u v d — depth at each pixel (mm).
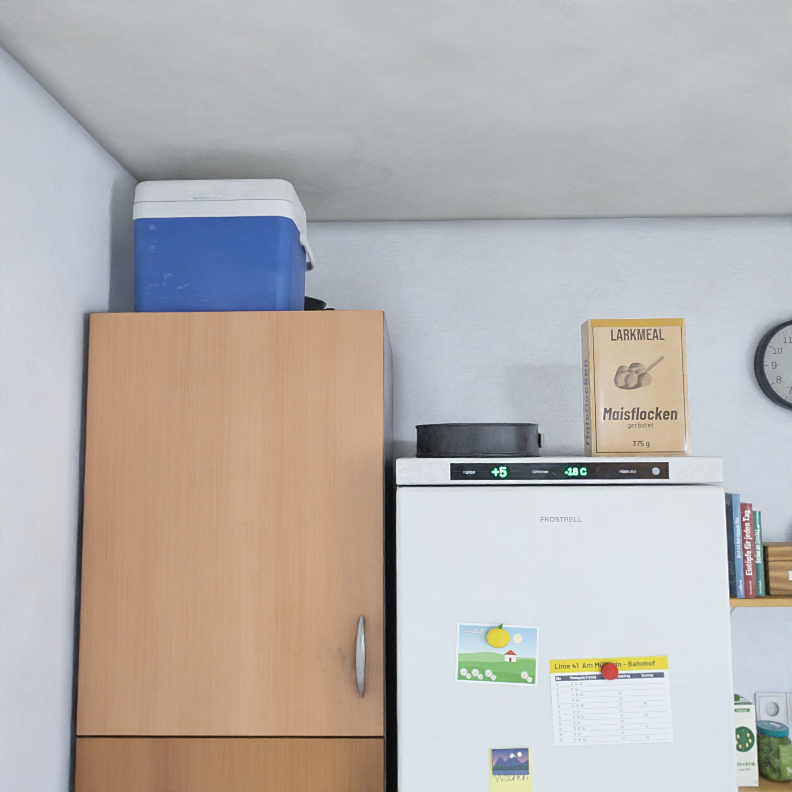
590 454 1361
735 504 1735
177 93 1299
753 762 1667
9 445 1161
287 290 1483
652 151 1561
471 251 2004
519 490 1273
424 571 1264
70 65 1204
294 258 1527
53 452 1303
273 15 1070
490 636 1238
